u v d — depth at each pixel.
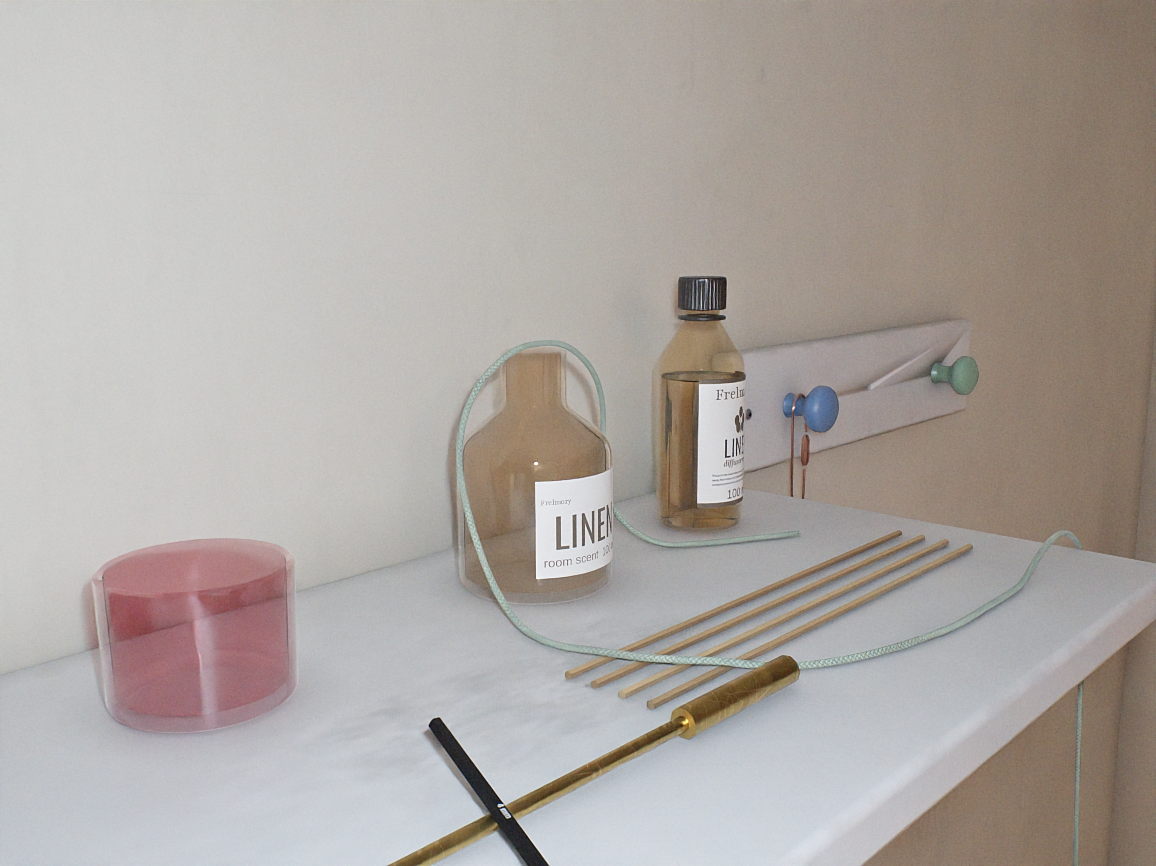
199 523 0.446
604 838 0.286
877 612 0.450
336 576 0.498
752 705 0.364
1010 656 0.404
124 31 0.401
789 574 0.500
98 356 0.408
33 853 0.280
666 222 0.639
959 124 0.897
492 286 0.547
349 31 0.470
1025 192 1.010
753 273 0.709
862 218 0.802
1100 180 1.148
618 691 0.376
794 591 0.466
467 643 0.419
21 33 0.376
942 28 0.856
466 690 0.377
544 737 0.342
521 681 0.384
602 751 0.333
